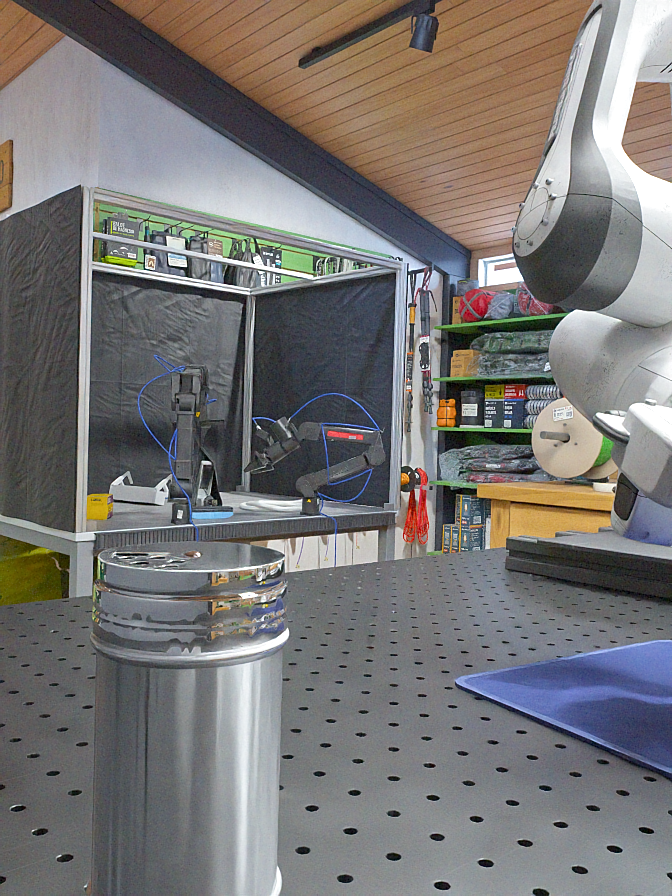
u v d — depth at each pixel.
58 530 2.250
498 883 0.300
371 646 0.624
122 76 3.670
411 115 3.887
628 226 0.502
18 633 0.633
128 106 3.694
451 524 5.009
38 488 2.323
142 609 0.235
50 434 2.263
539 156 3.985
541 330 4.808
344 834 0.333
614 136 0.533
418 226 4.896
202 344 3.569
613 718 0.472
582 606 0.793
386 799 0.366
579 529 1.992
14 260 2.463
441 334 5.149
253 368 3.731
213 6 3.433
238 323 3.696
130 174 3.712
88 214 2.170
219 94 3.941
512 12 3.071
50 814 0.343
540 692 0.516
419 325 5.019
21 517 2.431
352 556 4.714
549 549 0.948
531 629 0.694
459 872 0.307
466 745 0.432
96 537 2.202
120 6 3.575
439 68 3.498
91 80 3.670
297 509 2.874
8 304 2.493
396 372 3.031
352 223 4.623
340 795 0.369
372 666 0.571
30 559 3.190
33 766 0.390
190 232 3.907
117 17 3.575
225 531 2.471
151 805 0.237
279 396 3.596
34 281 2.367
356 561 4.735
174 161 3.859
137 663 0.236
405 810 0.356
